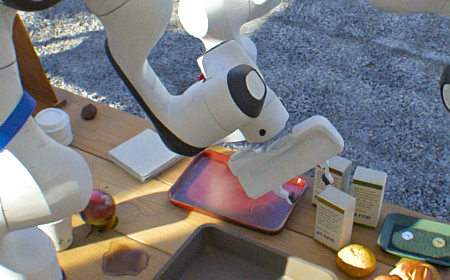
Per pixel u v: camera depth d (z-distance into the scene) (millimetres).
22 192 885
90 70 3302
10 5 813
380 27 3938
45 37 3553
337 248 1321
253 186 1234
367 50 3679
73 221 1334
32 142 892
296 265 1239
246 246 1273
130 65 1009
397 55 3660
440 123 3171
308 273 1235
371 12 4048
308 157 1219
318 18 3930
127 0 931
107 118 1627
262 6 1458
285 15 3951
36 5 812
